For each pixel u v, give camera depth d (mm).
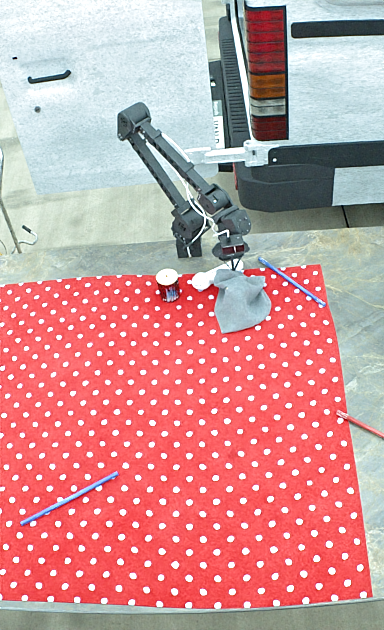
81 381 1924
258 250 2220
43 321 2102
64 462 1743
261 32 2316
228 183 3792
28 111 2639
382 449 1667
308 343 1927
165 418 1806
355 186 2947
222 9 5580
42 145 2776
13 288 2221
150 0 2273
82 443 1779
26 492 1686
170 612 1448
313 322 1978
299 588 1441
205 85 2569
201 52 2452
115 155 2831
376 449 1669
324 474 1636
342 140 2722
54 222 3727
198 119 2694
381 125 2655
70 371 1953
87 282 2200
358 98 2552
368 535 1511
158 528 1586
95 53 2444
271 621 2132
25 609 1476
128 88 2573
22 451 1778
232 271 2016
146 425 1798
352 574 1446
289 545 1518
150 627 2162
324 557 1486
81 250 2317
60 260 2294
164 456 1727
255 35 2328
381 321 1956
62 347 2019
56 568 1535
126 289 2156
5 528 1620
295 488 1618
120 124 2021
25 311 2141
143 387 1886
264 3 2241
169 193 2100
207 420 1788
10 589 1503
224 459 1702
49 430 1818
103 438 1783
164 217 3644
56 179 2922
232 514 1591
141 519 1607
